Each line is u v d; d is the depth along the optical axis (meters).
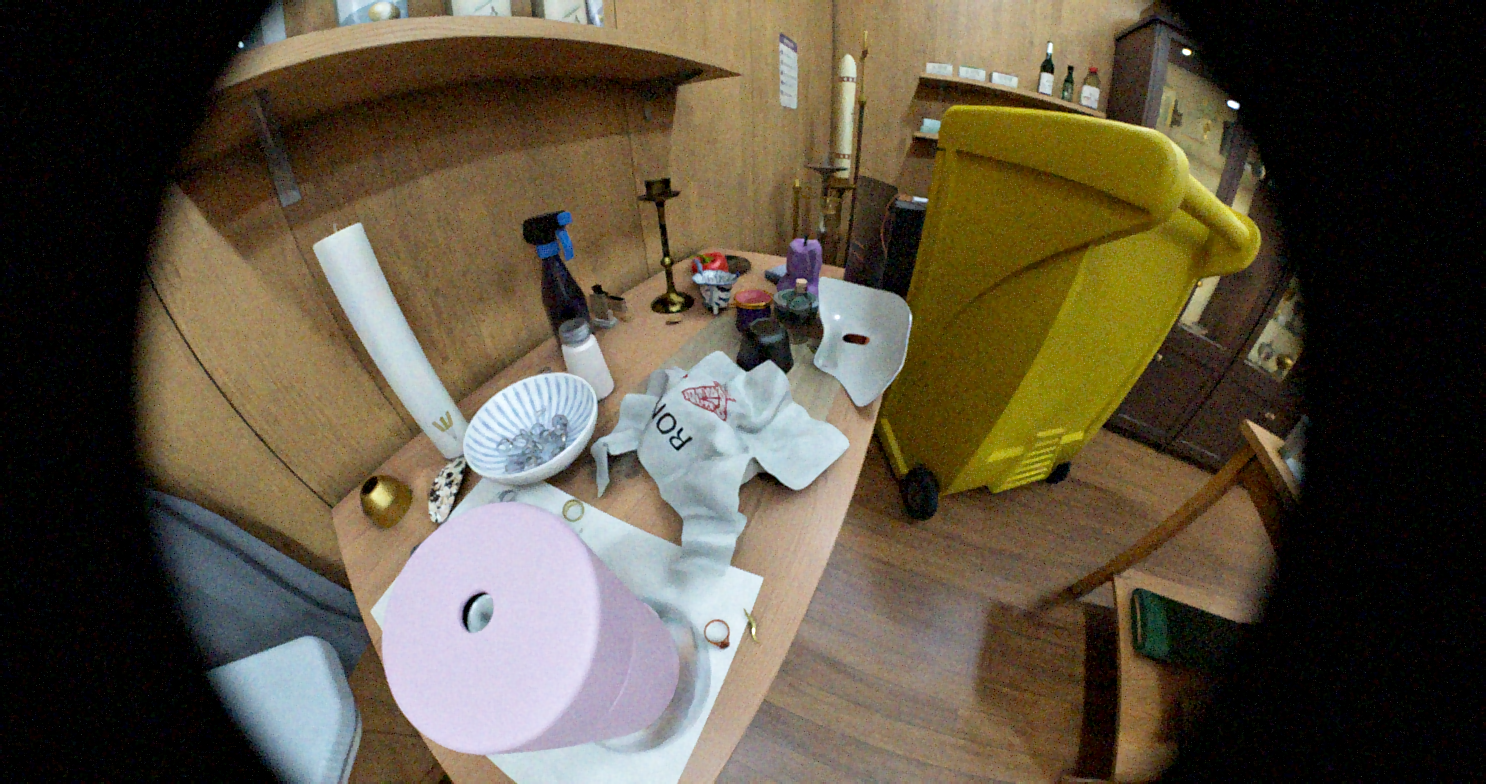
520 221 0.465
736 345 0.524
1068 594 0.748
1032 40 0.769
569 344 0.379
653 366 0.493
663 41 0.359
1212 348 0.675
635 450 0.371
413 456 0.364
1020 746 0.449
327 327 0.260
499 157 0.389
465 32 0.169
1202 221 0.245
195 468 0.115
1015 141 0.478
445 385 0.436
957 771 0.459
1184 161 0.172
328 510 0.286
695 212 0.862
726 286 0.562
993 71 0.922
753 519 0.300
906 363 1.152
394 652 0.060
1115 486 1.013
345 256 0.192
